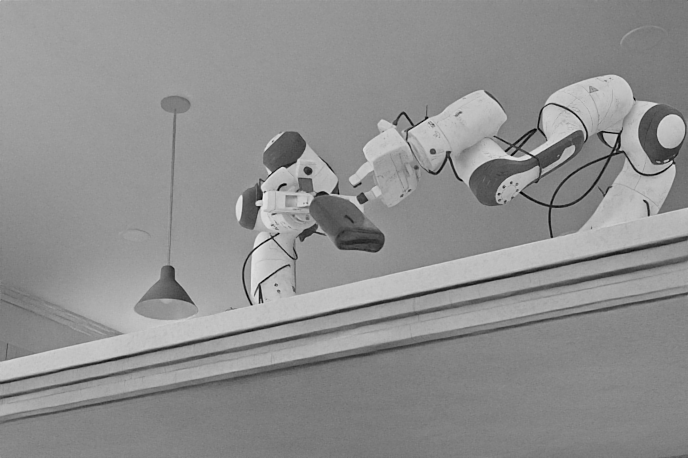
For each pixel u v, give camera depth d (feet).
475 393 4.738
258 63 12.800
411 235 18.103
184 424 5.160
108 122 14.064
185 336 3.864
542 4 11.821
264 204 6.136
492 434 5.612
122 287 20.123
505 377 4.485
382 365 4.246
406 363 4.228
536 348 4.080
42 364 4.202
